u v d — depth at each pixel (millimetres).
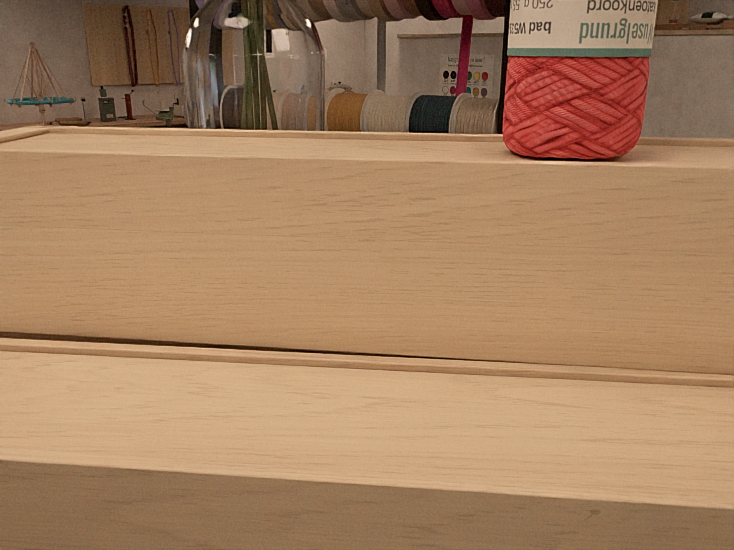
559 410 353
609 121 371
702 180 350
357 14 982
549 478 297
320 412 350
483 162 362
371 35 8046
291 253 392
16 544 317
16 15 5572
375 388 375
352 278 392
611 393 370
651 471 302
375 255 386
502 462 308
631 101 374
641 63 370
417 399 363
